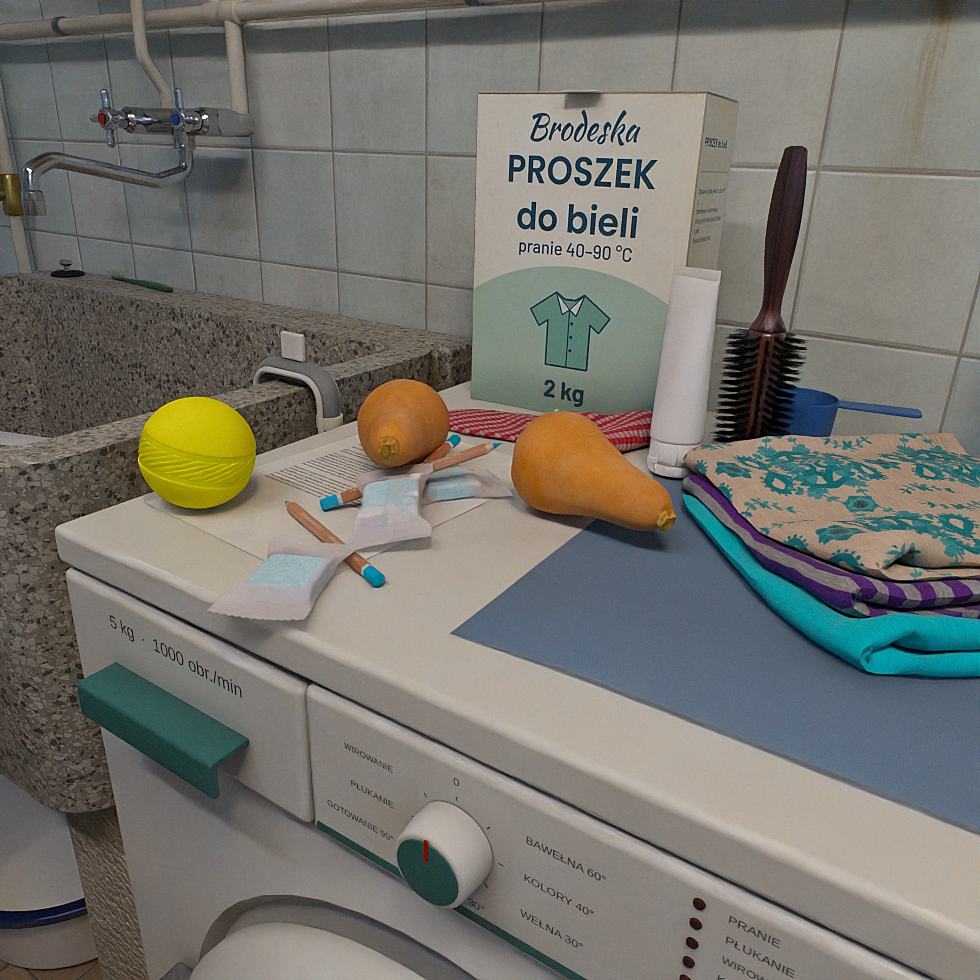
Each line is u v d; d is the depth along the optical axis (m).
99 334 1.245
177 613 0.443
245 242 1.178
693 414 0.578
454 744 0.352
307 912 0.498
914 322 0.742
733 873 0.291
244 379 1.091
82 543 0.478
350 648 0.381
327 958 0.438
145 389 1.216
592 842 0.322
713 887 0.297
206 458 0.483
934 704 0.340
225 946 0.500
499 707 0.344
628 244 0.659
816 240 0.765
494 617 0.406
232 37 1.019
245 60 1.073
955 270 0.712
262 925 0.495
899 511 0.489
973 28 0.654
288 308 1.144
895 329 0.752
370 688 0.372
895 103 0.698
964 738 0.318
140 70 1.186
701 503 0.533
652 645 0.369
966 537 0.456
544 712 0.342
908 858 0.276
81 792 0.703
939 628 0.364
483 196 0.710
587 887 0.332
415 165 0.980
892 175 0.715
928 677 0.376
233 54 1.027
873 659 0.362
